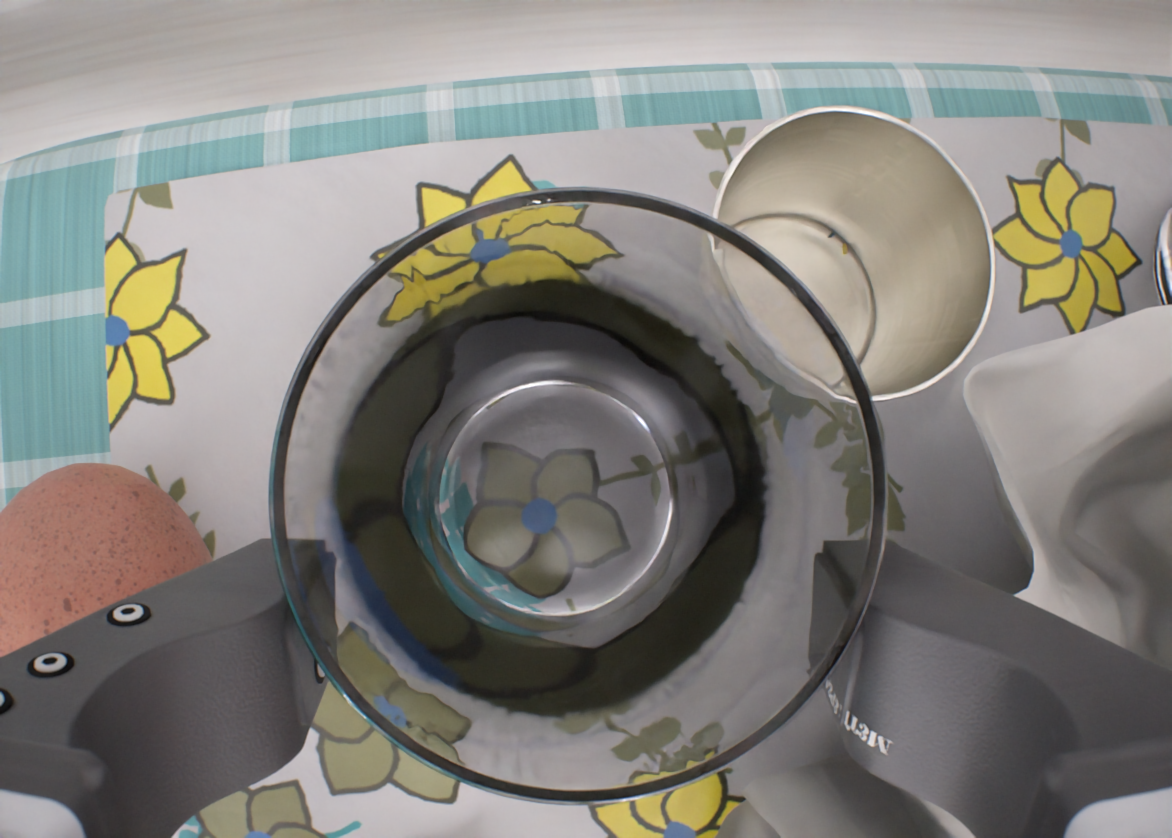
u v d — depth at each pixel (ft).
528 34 1.136
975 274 0.602
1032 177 0.785
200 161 0.757
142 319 0.740
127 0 0.894
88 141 0.769
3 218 0.744
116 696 0.286
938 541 0.756
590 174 0.769
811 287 0.764
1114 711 0.258
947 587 0.358
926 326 0.661
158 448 0.731
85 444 0.730
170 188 0.751
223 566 0.377
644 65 1.261
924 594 0.353
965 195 0.594
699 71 0.798
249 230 0.751
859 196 0.697
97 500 0.572
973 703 0.315
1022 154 0.788
